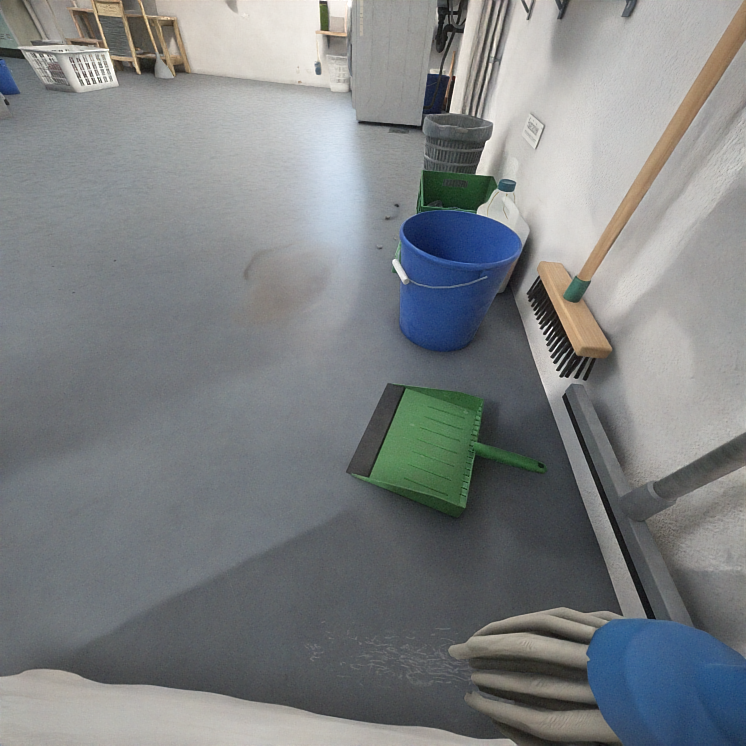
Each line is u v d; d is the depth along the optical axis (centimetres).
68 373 72.5
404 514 55.3
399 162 197.0
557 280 66.2
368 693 40.5
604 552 52.6
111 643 42.5
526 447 65.6
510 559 51.5
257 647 42.9
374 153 207.6
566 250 75.3
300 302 95.0
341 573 49.0
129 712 28.9
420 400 71.9
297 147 207.4
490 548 52.4
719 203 40.8
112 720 25.8
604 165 65.1
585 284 58.2
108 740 21.1
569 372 58.1
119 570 47.9
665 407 44.9
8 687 32.6
